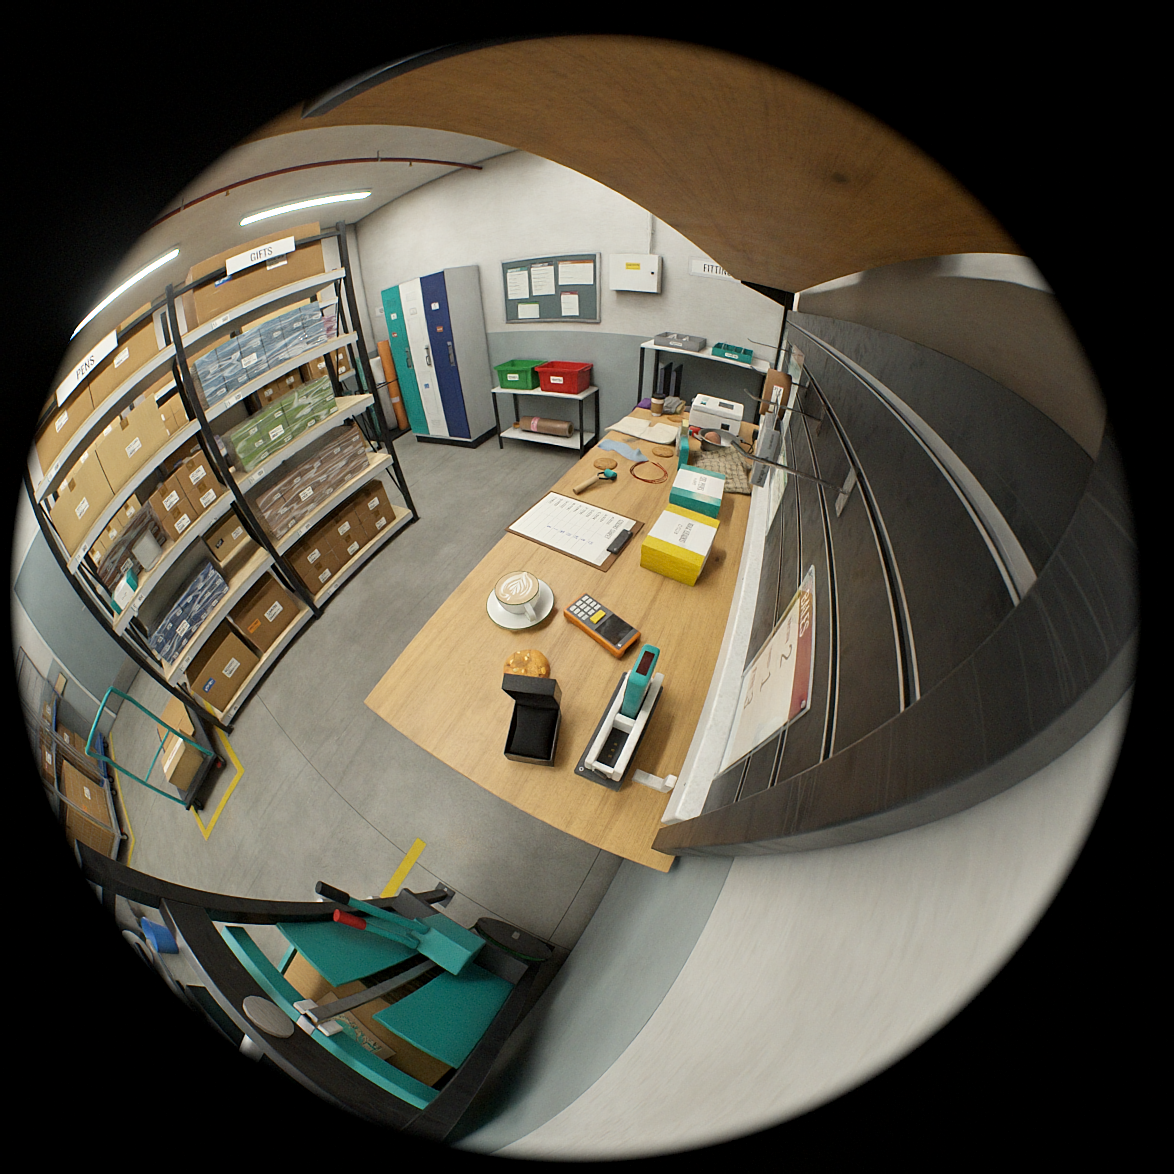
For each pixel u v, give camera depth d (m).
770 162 0.059
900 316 0.173
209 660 1.211
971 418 0.072
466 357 2.623
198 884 0.616
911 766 0.072
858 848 0.124
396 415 3.641
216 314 0.590
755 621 0.534
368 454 2.120
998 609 0.058
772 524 0.638
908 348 0.124
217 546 2.075
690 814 0.382
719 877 0.291
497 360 2.864
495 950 0.578
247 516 1.266
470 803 1.281
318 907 0.394
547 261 1.946
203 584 1.130
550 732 0.584
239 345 0.825
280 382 2.179
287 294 0.869
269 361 1.035
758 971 0.119
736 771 0.318
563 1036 0.268
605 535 0.954
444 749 0.592
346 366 2.638
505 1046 0.461
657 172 0.115
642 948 0.343
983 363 0.071
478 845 1.162
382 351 2.976
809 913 0.124
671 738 0.600
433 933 0.512
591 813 0.519
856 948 0.067
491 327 2.605
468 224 1.788
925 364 0.106
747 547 0.740
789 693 0.265
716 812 0.268
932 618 0.102
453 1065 0.138
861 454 0.224
